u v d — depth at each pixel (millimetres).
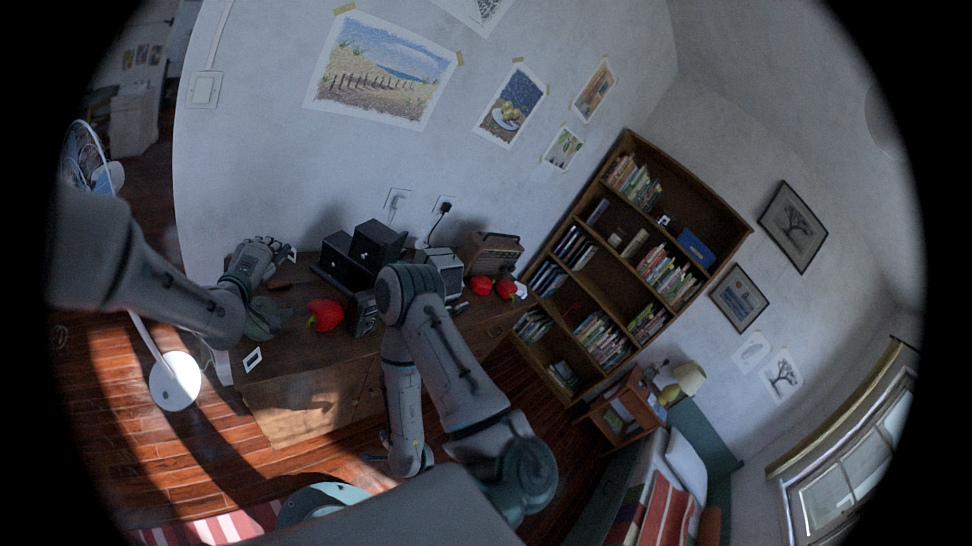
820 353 748
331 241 663
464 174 981
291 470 743
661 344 1655
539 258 1932
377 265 629
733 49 593
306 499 659
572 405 1959
